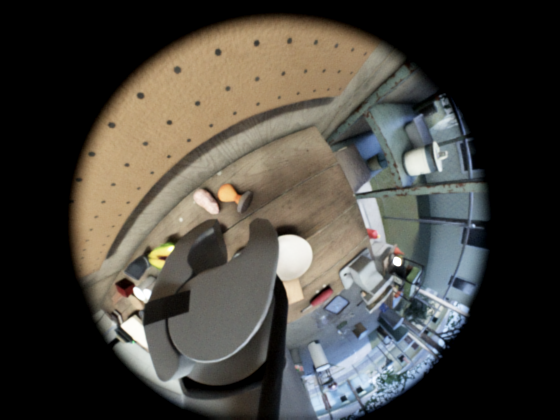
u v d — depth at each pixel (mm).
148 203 151
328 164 297
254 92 85
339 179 308
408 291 795
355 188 634
